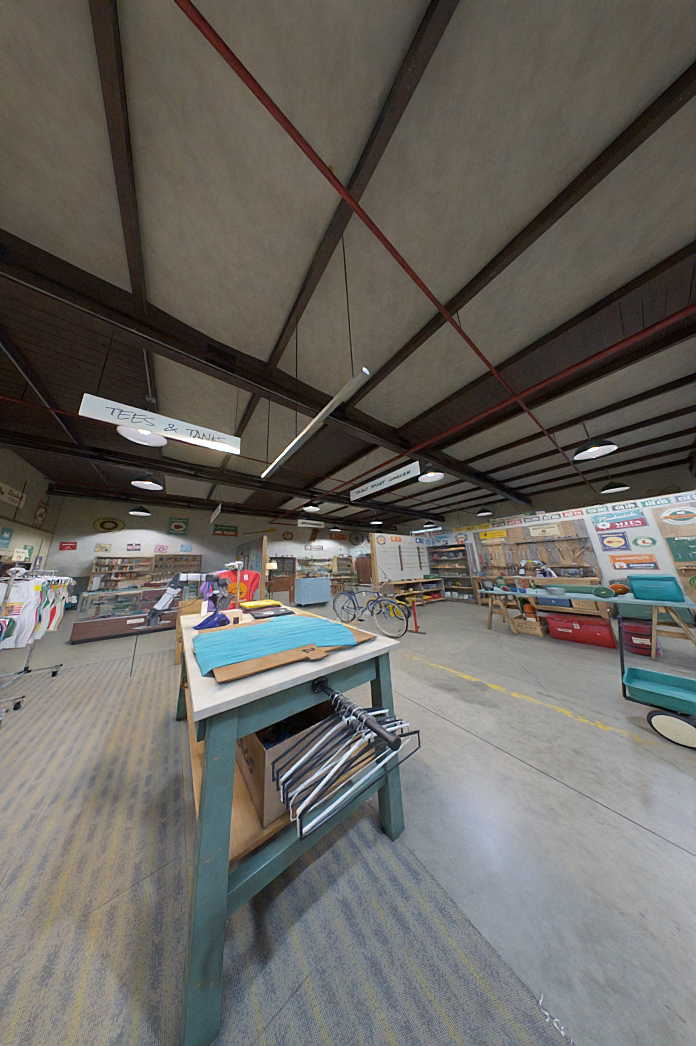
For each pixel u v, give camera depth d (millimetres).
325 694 833
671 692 1427
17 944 626
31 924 661
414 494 8197
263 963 585
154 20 1032
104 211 1582
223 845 569
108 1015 522
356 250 1810
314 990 545
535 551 5001
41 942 628
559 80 1189
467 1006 520
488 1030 493
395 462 5571
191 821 920
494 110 1263
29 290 1691
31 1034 503
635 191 1551
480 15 1046
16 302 2113
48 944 624
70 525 6783
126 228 1599
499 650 2602
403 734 677
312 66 1123
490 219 1666
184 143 1331
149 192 1509
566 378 3177
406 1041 484
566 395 3471
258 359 2756
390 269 1922
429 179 1482
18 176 1423
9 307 2151
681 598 2213
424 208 1600
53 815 957
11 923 664
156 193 1511
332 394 3308
